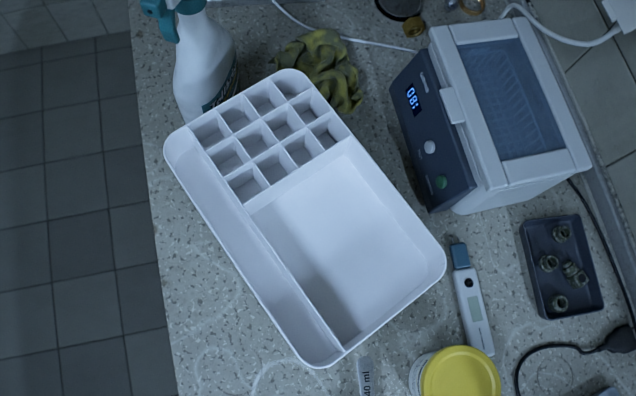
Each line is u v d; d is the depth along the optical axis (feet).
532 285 1.849
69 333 4.262
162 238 1.787
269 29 2.142
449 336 1.771
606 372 1.778
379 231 1.524
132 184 4.793
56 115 4.956
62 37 5.164
